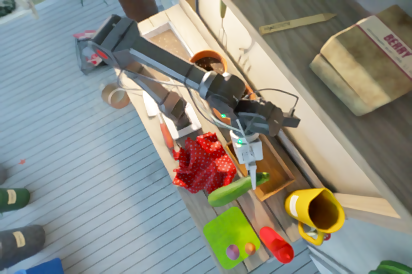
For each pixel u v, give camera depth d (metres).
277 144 0.700
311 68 0.283
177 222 1.458
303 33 0.306
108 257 1.416
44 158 1.652
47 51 1.965
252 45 0.687
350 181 0.585
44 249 1.453
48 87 1.847
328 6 0.318
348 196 0.585
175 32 0.868
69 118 1.744
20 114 1.783
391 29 0.230
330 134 0.551
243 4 0.328
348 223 0.731
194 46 0.836
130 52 0.321
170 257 1.396
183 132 0.714
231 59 0.900
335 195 0.643
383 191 0.246
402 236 0.513
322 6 0.318
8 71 1.922
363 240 0.701
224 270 0.600
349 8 0.315
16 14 1.509
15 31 2.061
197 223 0.641
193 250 1.401
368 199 0.508
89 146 1.661
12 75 1.906
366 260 0.746
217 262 0.607
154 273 1.373
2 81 1.894
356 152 0.253
